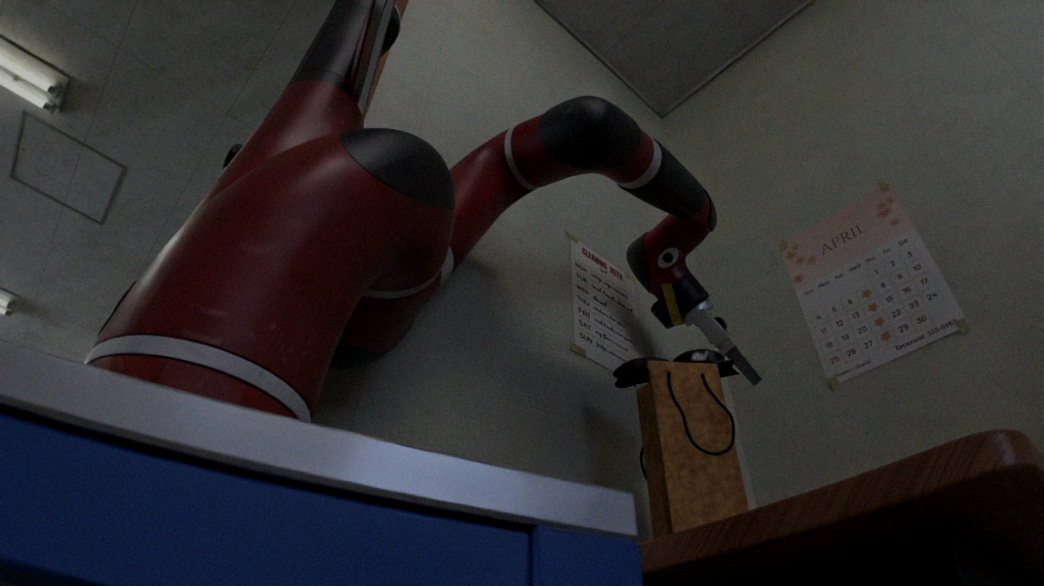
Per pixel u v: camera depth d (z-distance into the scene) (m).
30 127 2.278
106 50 2.025
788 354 1.330
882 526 0.294
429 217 0.474
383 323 0.554
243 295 0.321
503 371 0.889
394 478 0.157
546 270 1.115
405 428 0.716
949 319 1.079
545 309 1.047
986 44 1.266
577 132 0.793
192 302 0.307
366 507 0.150
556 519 0.169
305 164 0.391
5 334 3.478
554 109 0.828
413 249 0.473
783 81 1.769
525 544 0.163
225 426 0.146
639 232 1.509
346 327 0.549
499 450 0.803
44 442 0.125
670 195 0.971
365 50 0.497
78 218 2.679
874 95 1.471
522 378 0.911
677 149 2.025
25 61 2.022
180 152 2.380
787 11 1.882
